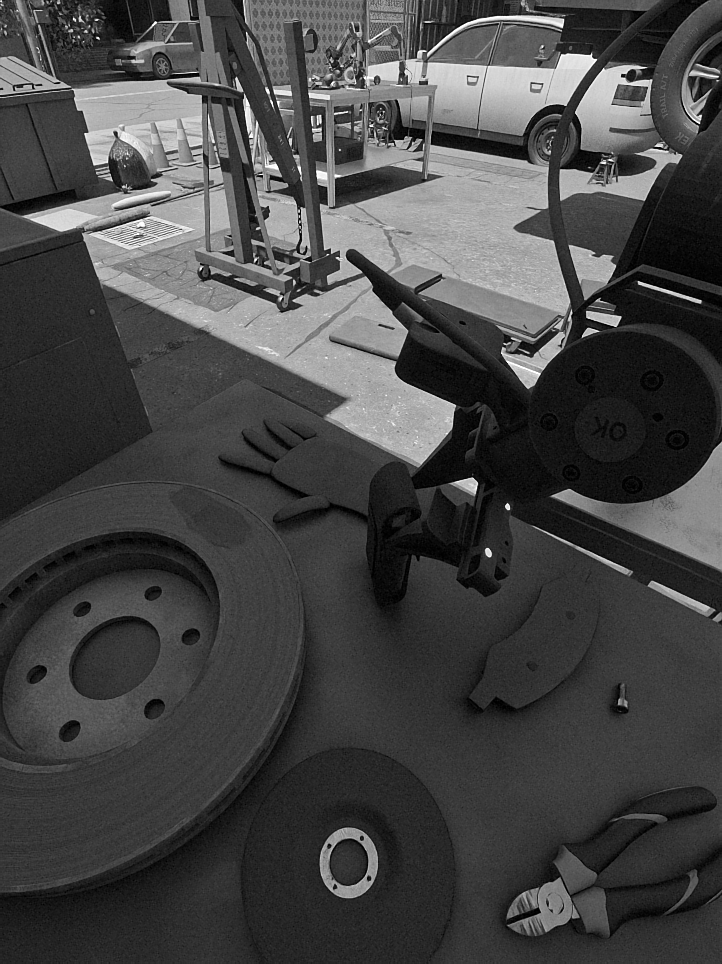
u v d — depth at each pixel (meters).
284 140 2.573
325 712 0.336
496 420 0.251
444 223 3.978
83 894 0.259
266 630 0.327
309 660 0.363
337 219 3.997
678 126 2.502
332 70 4.079
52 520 0.393
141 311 2.712
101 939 0.246
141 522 0.393
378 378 2.244
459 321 0.244
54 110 3.917
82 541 0.381
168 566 0.402
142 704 0.330
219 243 3.536
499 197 4.638
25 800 0.251
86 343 0.633
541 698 0.336
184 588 0.398
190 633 0.377
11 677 0.340
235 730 0.281
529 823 0.290
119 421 0.729
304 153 2.350
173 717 0.284
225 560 0.368
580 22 2.759
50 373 0.610
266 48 3.920
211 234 3.679
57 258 0.557
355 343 2.412
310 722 0.331
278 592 0.349
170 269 3.164
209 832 0.283
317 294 2.903
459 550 0.253
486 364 0.213
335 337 2.453
